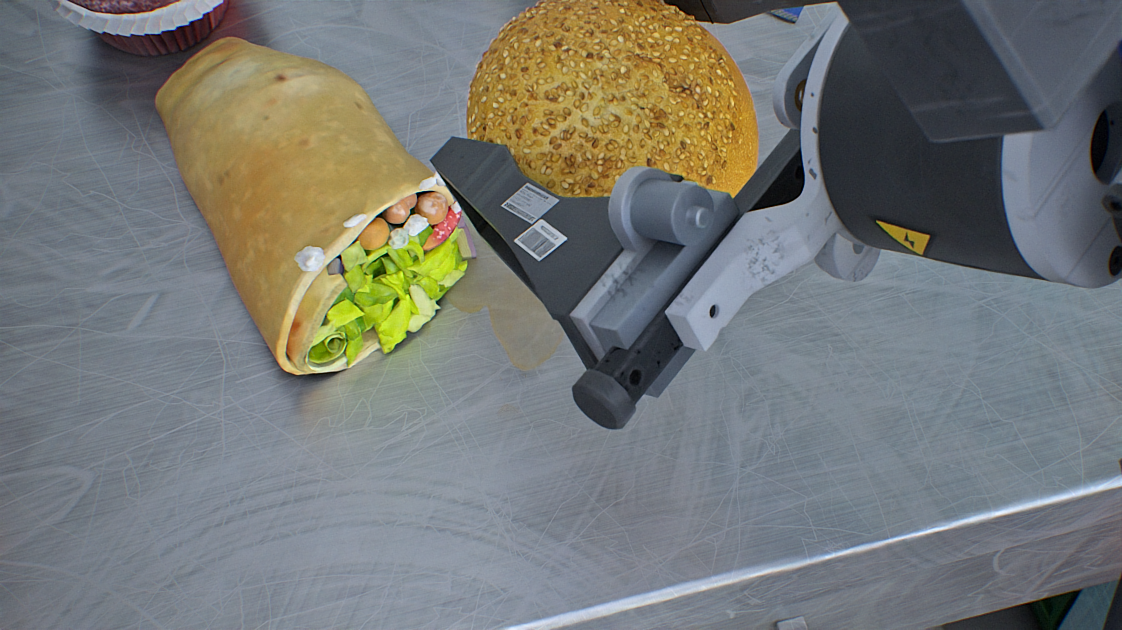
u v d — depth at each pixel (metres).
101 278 0.601
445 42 0.648
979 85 0.262
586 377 0.362
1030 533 0.585
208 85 0.594
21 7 0.654
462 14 0.654
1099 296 0.600
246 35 0.649
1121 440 0.575
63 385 0.582
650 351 0.368
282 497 0.564
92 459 0.570
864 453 0.572
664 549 0.556
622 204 0.369
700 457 0.571
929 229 0.361
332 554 0.555
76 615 0.545
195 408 0.578
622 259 0.375
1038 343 0.591
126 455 0.570
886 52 0.269
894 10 0.261
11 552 0.555
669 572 0.553
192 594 0.549
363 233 0.561
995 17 0.252
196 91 0.596
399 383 0.583
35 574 0.552
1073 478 0.569
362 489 0.565
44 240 0.608
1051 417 0.579
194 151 0.586
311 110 0.580
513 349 0.589
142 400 0.580
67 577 0.551
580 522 0.561
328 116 0.580
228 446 0.572
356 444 0.573
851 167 0.365
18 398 0.580
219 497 0.564
